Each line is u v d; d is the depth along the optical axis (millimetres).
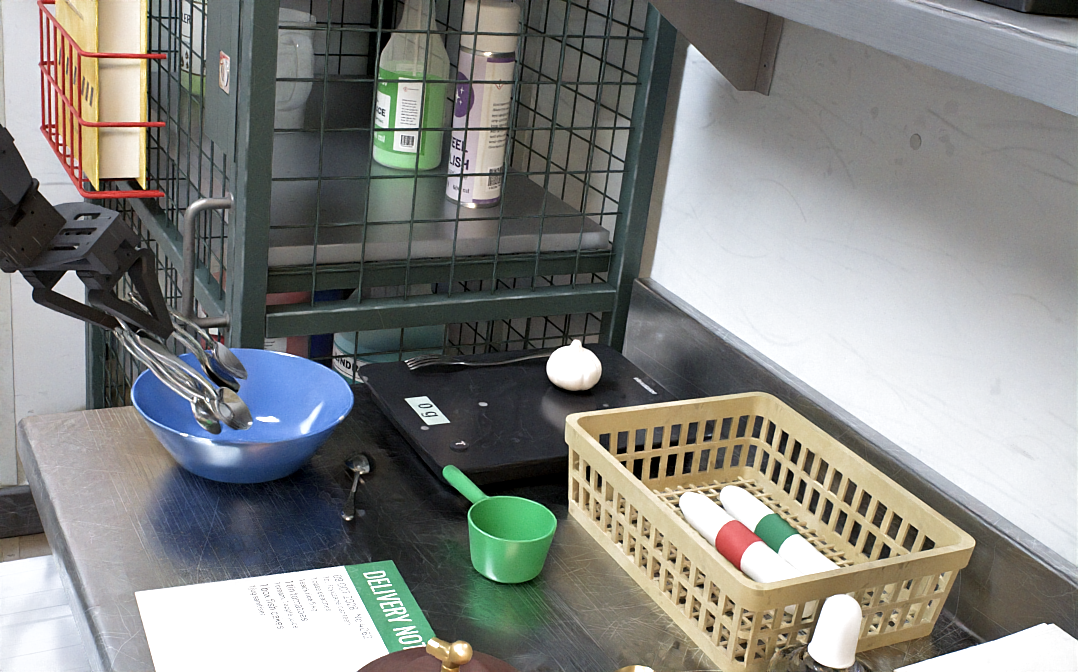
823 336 1349
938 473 1195
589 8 1691
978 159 1152
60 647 1082
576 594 1129
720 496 1280
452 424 1320
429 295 1503
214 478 1205
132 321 987
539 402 1390
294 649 1012
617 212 1569
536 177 1849
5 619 1106
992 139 1137
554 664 1036
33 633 1094
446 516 1220
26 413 2226
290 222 1481
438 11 2084
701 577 1171
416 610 1078
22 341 2175
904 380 1253
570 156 1763
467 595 1108
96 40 1545
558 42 1766
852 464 1227
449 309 1497
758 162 1418
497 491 1274
